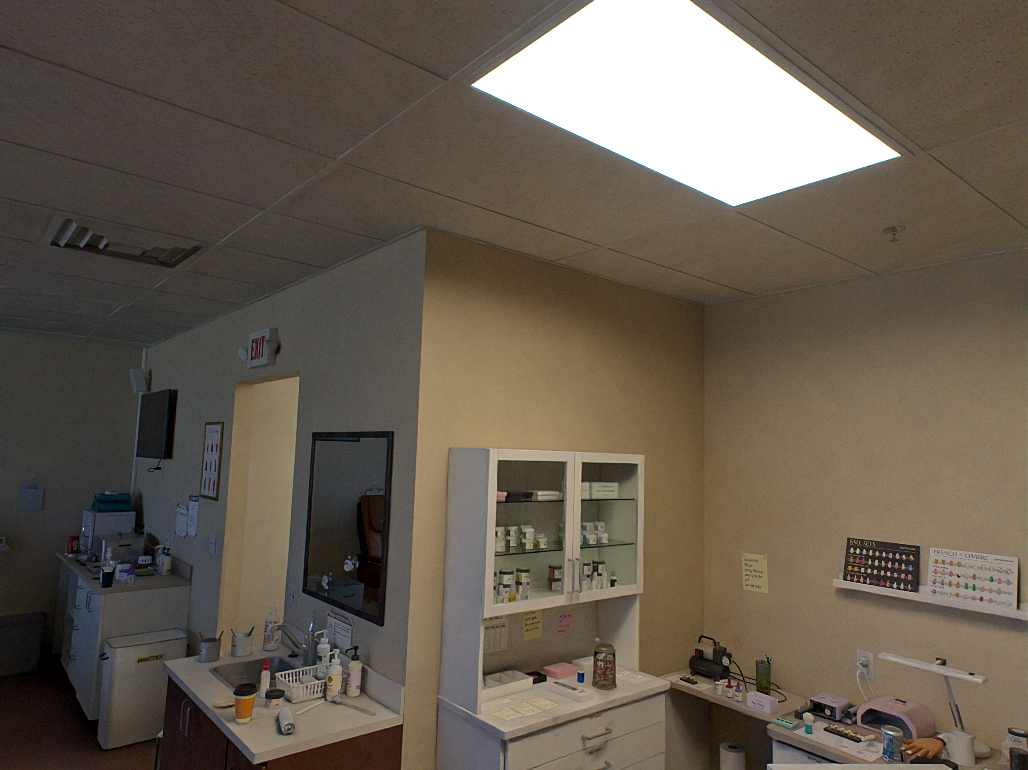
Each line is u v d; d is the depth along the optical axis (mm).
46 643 5903
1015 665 2696
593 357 3300
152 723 4303
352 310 3167
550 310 3129
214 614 4310
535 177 2196
